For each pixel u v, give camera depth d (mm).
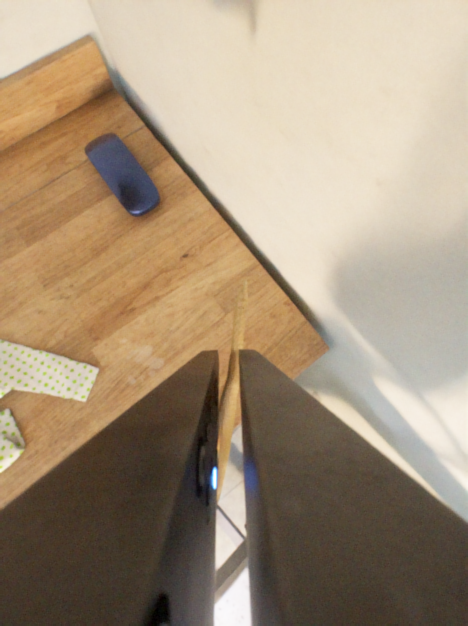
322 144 184
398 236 179
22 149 433
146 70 350
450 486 380
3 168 425
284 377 60
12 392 357
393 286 214
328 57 144
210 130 307
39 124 433
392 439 464
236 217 415
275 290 393
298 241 298
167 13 237
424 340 225
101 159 391
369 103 141
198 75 257
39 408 353
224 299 389
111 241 403
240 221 412
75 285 388
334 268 271
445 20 100
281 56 167
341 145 171
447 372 226
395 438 447
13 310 379
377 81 131
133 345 372
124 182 384
